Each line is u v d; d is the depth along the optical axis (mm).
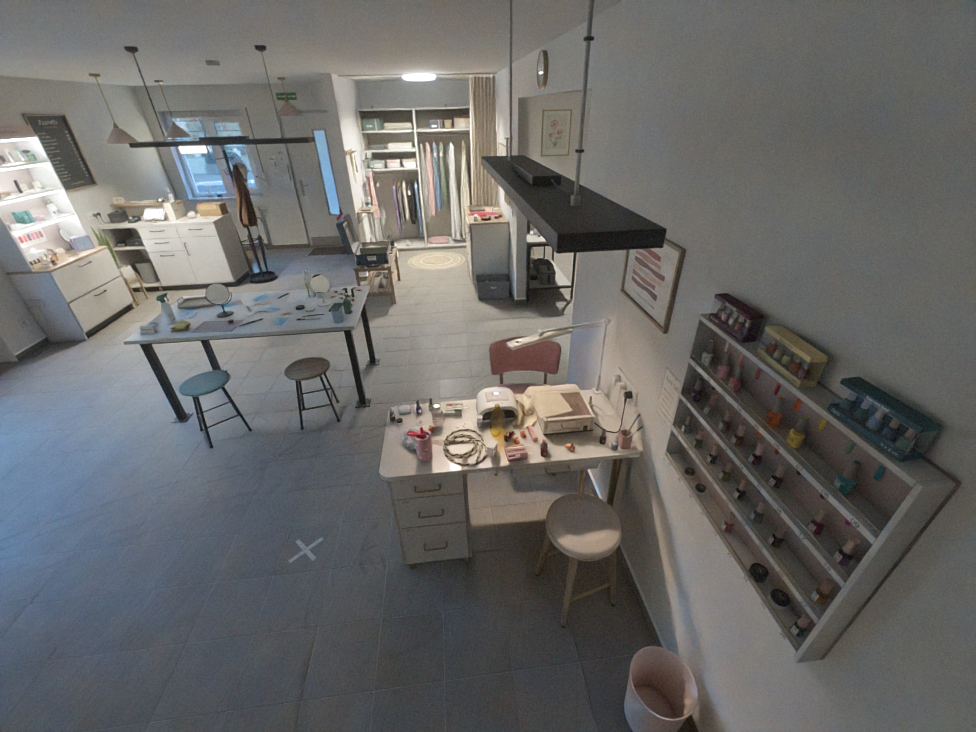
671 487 1701
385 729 1695
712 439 1381
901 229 774
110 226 5429
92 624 2068
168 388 3282
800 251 998
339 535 2474
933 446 749
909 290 768
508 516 2566
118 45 2655
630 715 1648
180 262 5751
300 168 7112
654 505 1865
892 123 776
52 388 3876
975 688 713
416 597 2151
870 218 829
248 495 2749
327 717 1733
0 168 4033
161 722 1729
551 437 2034
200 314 3364
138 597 2179
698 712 1625
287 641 1984
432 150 7156
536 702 1763
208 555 2379
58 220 4623
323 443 3163
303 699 1788
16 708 1780
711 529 1316
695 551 1558
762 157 1092
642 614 2058
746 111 1136
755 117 1106
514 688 1806
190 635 2018
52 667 1910
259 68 4229
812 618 951
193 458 3052
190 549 2414
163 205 5862
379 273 5885
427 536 2090
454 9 1894
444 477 1897
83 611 2124
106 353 4428
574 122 7201
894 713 856
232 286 6063
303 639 1990
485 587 2189
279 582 2234
